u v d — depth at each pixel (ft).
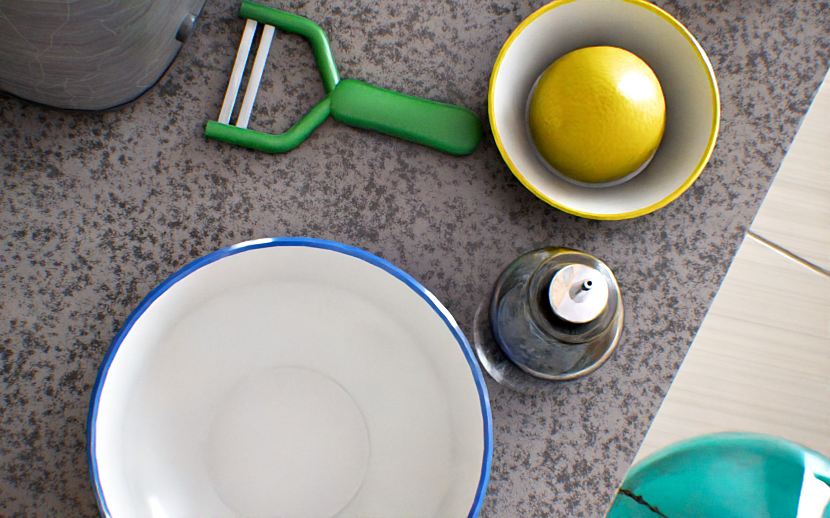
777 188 6.052
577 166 2.871
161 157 2.898
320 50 2.916
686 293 2.931
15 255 2.856
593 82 2.817
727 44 3.002
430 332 2.734
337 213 2.907
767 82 2.997
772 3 3.020
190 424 2.797
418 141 2.908
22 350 2.833
